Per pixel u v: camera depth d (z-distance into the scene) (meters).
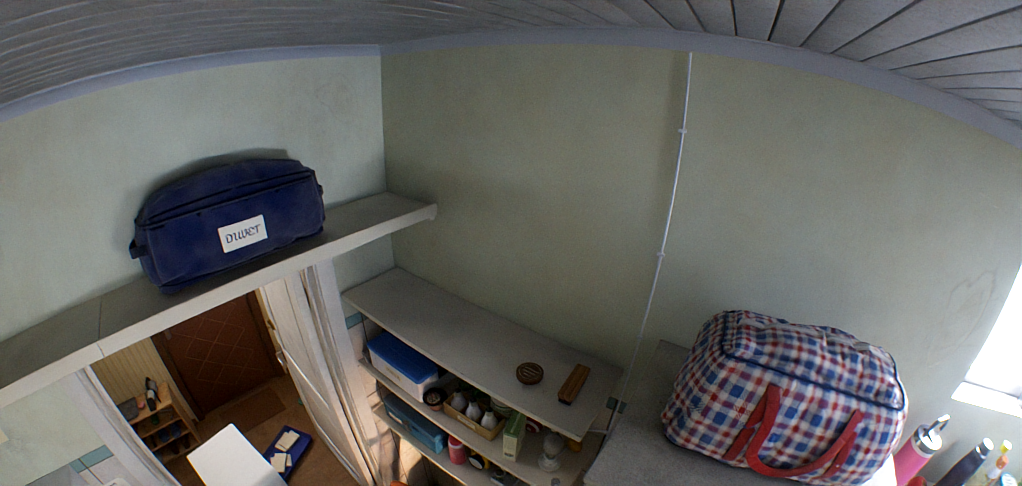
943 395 0.384
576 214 0.908
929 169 0.375
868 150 0.459
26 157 0.339
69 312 0.472
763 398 0.417
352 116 1.145
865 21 0.226
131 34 0.300
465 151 1.061
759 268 0.666
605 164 0.821
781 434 0.398
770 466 0.415
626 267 0.867
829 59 0.443
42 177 0.389
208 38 0.502
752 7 0.332
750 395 0.432
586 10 0.546
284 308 1.538
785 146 0.568
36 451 0.313
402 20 0.672
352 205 1.200
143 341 1.857
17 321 0.335
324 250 0.890
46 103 0.355
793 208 0.590
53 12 0.120
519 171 0.971
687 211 0.736
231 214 0.686
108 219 0.570
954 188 0.341
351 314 1.349
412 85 1.110
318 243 0.919
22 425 0.293
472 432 1.108
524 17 0.651
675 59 0.648
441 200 1.187
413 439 1.397
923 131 0.367
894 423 0.294
